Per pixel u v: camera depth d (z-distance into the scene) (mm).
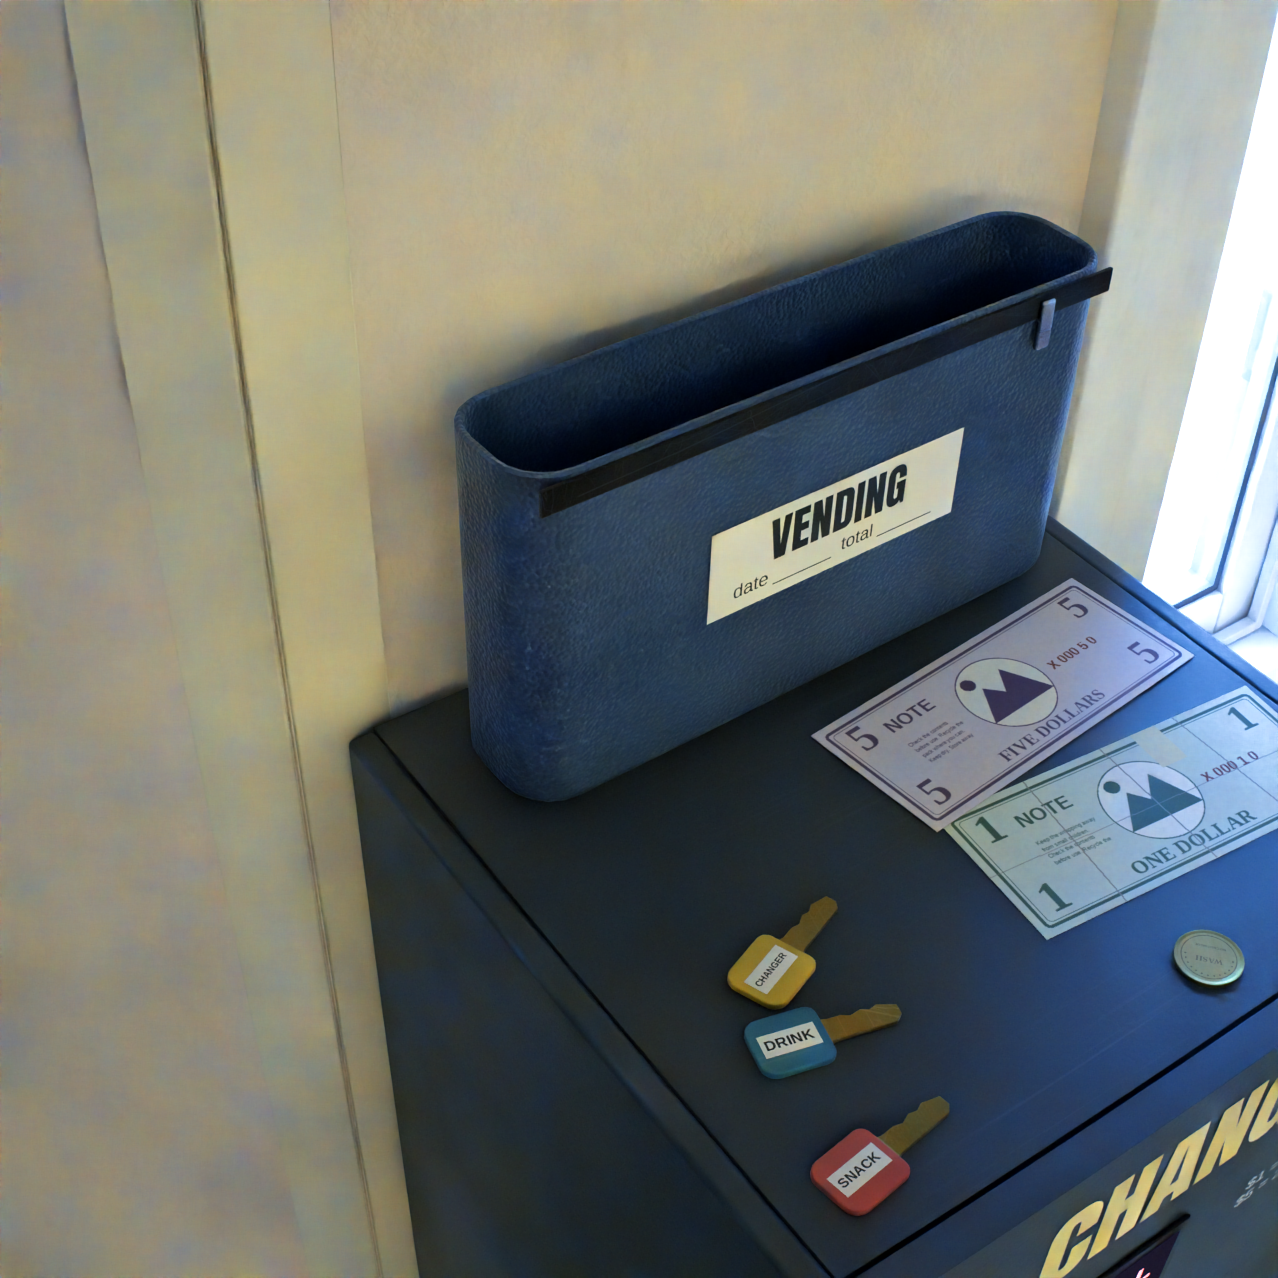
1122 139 746
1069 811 673
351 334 593
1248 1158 655
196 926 779
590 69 590
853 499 667
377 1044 828
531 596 601
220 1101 869
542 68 579
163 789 723
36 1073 887
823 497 655
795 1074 582
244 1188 921
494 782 677
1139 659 738
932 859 654
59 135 533
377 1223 917
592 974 610
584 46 584
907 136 694
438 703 709
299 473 614
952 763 690
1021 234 716
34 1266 1034
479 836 656
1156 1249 644
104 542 640
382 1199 907
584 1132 629
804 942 620
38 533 643
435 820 662
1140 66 722
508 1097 690
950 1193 549
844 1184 547
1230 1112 603
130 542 638
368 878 738
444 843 653
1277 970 617
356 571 655
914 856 655
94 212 550
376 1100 853
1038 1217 548
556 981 608
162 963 802
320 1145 872
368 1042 823
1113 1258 626
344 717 694
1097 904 639
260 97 524
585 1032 593
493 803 669
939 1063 586
